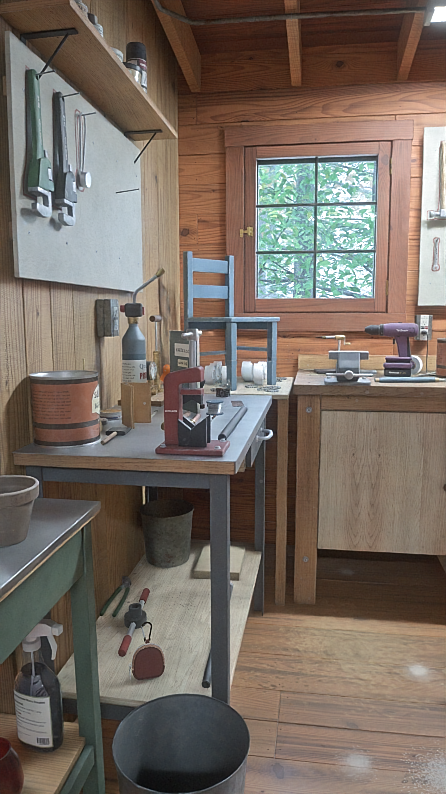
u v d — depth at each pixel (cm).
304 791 134.8
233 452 122.7
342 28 233.8
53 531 98.7
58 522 103.1
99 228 162.2
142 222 212.7
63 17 114.4
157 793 95.1
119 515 194.5
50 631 109.9
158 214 233.8
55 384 123.8
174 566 202.2
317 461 216.1
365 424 211.0
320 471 216.4
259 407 182.2
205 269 239.6
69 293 151.1
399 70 236.4
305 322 265.1
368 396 209.5
